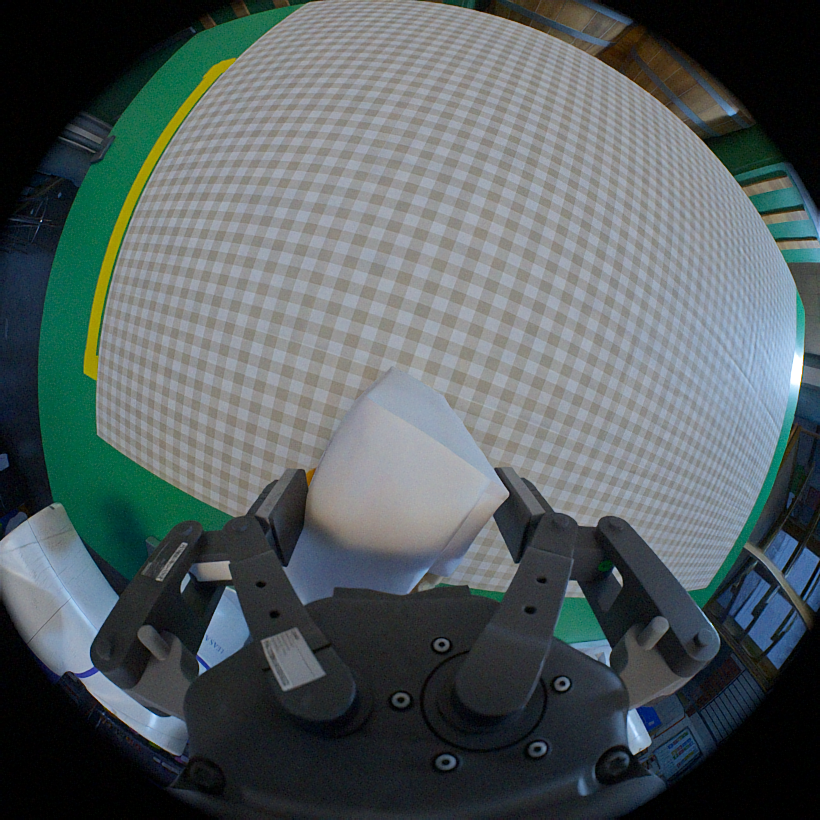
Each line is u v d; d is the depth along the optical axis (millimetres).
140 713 88
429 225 253
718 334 281
